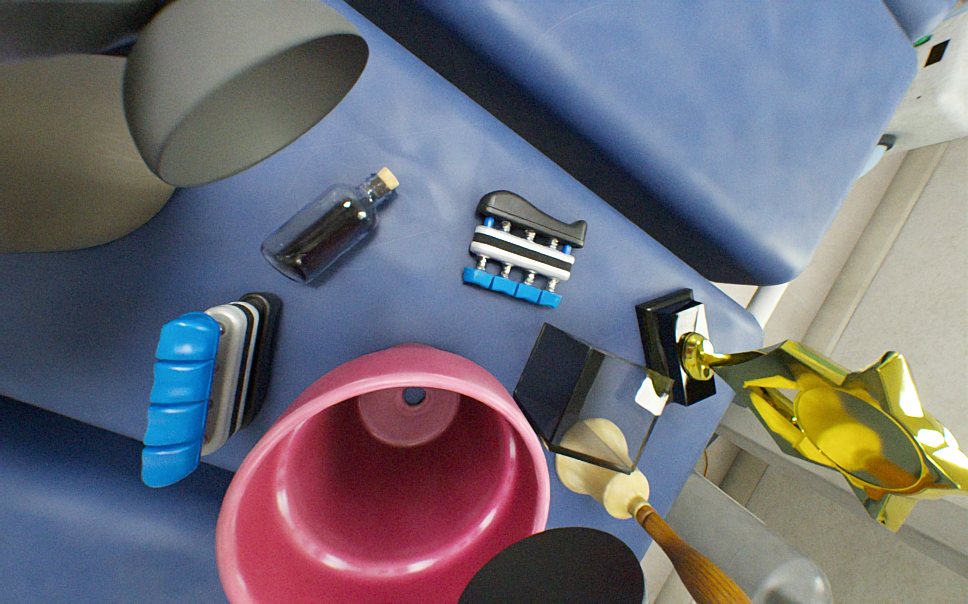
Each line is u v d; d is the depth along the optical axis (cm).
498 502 16.6
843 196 32.5
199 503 24.4
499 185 24.1
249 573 11.6
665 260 28.6
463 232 23.9
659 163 27.8
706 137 27.8
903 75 32.2
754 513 114.0
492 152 23.7
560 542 7.3
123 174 15.3
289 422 10.6
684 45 26.2
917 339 101.2
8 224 12.6
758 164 29.4
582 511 29.4
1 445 21.2
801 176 30.7
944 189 113.9
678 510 65.2
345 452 19.6
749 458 122.5
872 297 116.1
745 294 118.1
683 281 29.1
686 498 65.8
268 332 19.8
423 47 28.3
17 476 20.6
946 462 12.5
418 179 22.7
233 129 5.6
